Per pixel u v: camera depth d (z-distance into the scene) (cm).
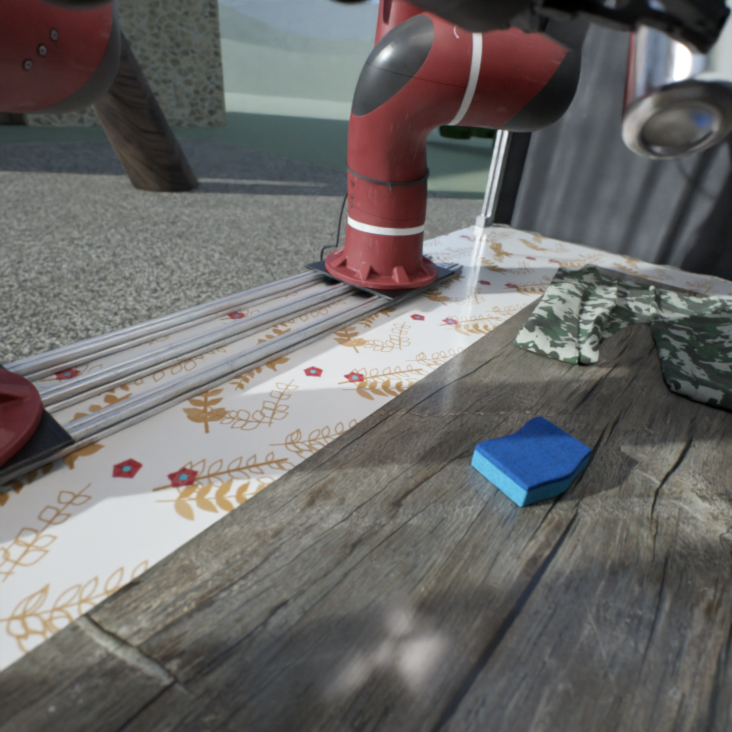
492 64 58.6
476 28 21.8
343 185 629.2
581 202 118.2
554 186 121.3
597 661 30.6
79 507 37.9
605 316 75.1
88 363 55.8
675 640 32.3
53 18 31.5
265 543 36.2
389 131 65.2
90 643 29.0
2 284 276.4
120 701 26.5
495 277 94.4
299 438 47.3
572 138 114.0
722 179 99.2
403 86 60.0
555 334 69.9
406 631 31.3
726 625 33.5
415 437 48.8
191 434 46.5
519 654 30.6
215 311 68.2
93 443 44.3
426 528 38.8
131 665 28.1
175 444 45.1
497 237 121.5
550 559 37.1
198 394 52.2
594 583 35.6
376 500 40.9
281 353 60.4
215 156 751.3
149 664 28.3
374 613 32.2
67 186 497.1
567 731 27.1
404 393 55.6
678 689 29.5
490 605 33.4
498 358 65.0
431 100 60.8
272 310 68.2
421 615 32.3
